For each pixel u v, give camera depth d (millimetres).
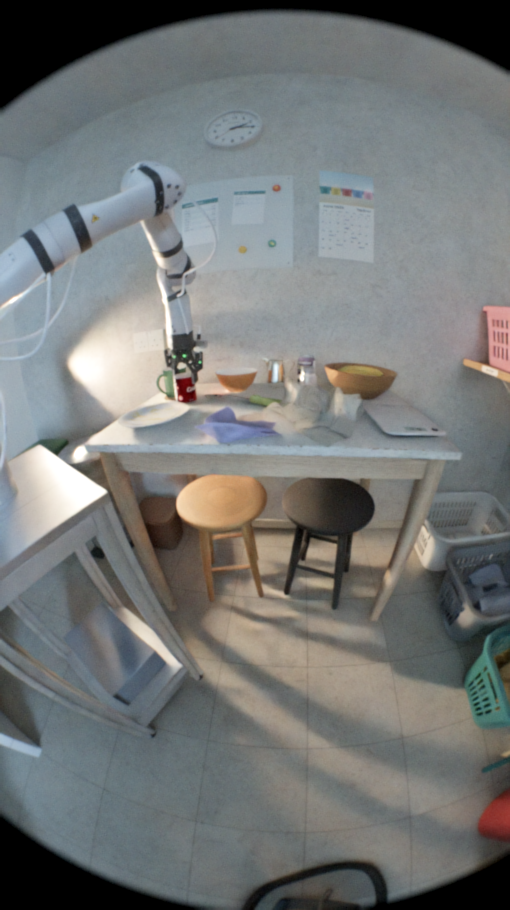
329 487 945
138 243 774
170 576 1100
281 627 910
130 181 231
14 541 235
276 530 1397
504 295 784
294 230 768
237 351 1010
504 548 897
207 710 605
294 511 830
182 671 619
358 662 766
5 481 294
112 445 552
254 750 495
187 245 786
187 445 545
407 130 447
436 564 1065
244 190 673
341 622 922
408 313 896
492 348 807
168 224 387
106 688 442
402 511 1352
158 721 539
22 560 225
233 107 431
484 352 928
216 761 449
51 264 220
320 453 542
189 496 890
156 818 224
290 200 696
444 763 366
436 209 651
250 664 771
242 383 876
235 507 845
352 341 971
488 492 1278
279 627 910
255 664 772
